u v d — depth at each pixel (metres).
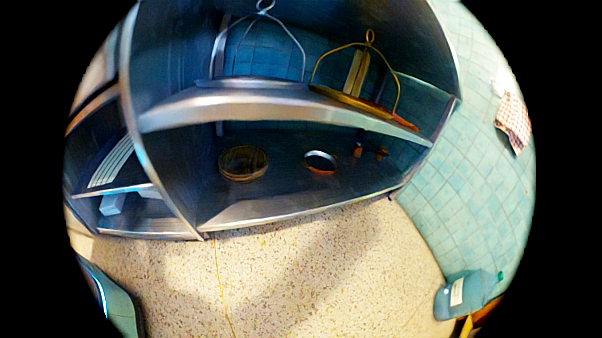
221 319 0.226
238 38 0.376
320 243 0.548
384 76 0.700
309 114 0.198
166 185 0.179
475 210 0.283
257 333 0.222
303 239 0.549
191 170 0.324
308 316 0.304
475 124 0.247
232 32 0.338
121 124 0.270
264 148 0.645
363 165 0.734
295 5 0.210
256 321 0.259
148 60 0.057
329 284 0.411
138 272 0.176
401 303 0.318
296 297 0.358
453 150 0.429
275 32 0.410
